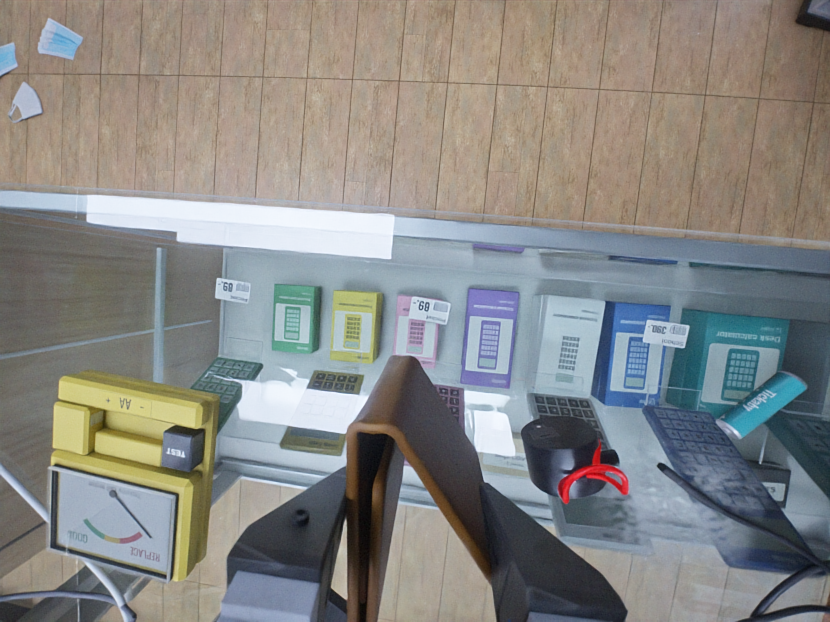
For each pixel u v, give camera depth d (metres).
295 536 0.095
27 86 1.251
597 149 1.076
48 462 0.453
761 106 1.017
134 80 1.217
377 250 1.172
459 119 1.112
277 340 0.604
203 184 1.219
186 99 1.202
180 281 0.667
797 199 1.026
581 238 0.213
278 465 0.661
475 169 1.119
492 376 0.582
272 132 1.179
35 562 1.425
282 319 0.600
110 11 1.208
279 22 1.149
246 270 0.638
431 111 1.119
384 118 1.137
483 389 0.609
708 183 1.049
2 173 1.302
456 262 0.597
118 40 1.212
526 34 1.071
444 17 1.093
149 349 0.607
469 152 1.117
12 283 0.395
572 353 0.519
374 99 1.135
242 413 0.661
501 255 1.131
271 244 0.652
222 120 1.194
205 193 1.221
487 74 1.093
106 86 1.230
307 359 0.639
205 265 0.736
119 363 0.549
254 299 0.641
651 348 0.529
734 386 0.505
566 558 0.101
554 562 0.098
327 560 0.092
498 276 0.592
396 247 1.164
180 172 1.225
